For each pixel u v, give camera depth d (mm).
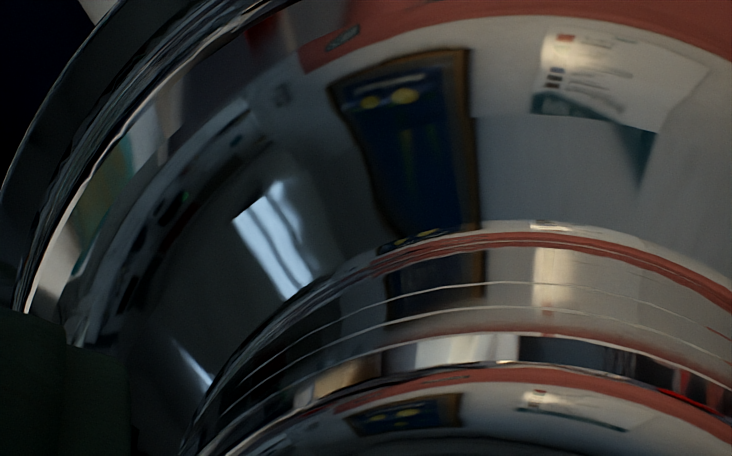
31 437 74
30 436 74
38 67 517
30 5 519
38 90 516
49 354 81
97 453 75
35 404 76
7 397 76
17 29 519
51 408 76
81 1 391
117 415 79
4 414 74
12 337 81
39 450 73
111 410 79
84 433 77
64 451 75
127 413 80
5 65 519
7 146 517
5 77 519
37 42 518
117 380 82
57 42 517
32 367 79
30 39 518
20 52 519
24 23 519
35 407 76
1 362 78
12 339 81
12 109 517
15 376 77
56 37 517
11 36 520
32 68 517
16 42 519
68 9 517
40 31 518
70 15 517
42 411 76
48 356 80
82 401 79
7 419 74
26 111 517
